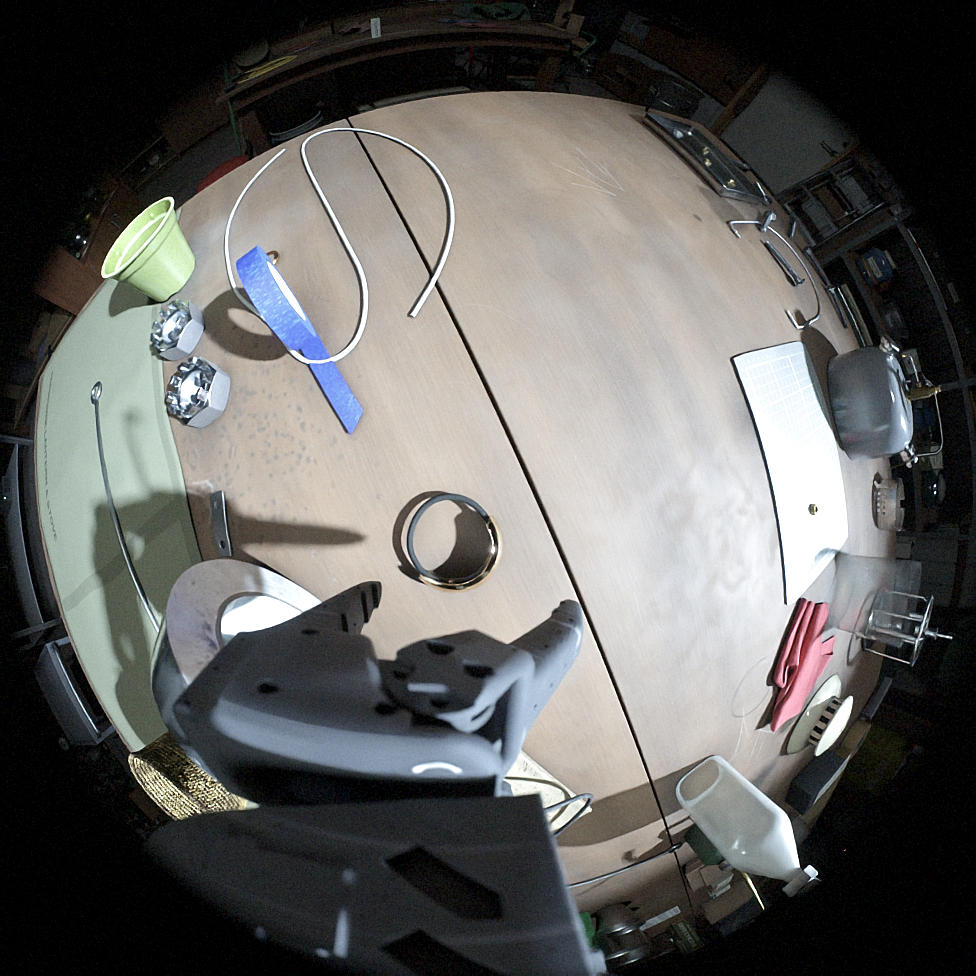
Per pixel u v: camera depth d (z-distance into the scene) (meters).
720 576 0.234
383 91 0.687
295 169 0.193
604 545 0.221
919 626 0.174
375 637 0.202
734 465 0.238
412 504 0.207
